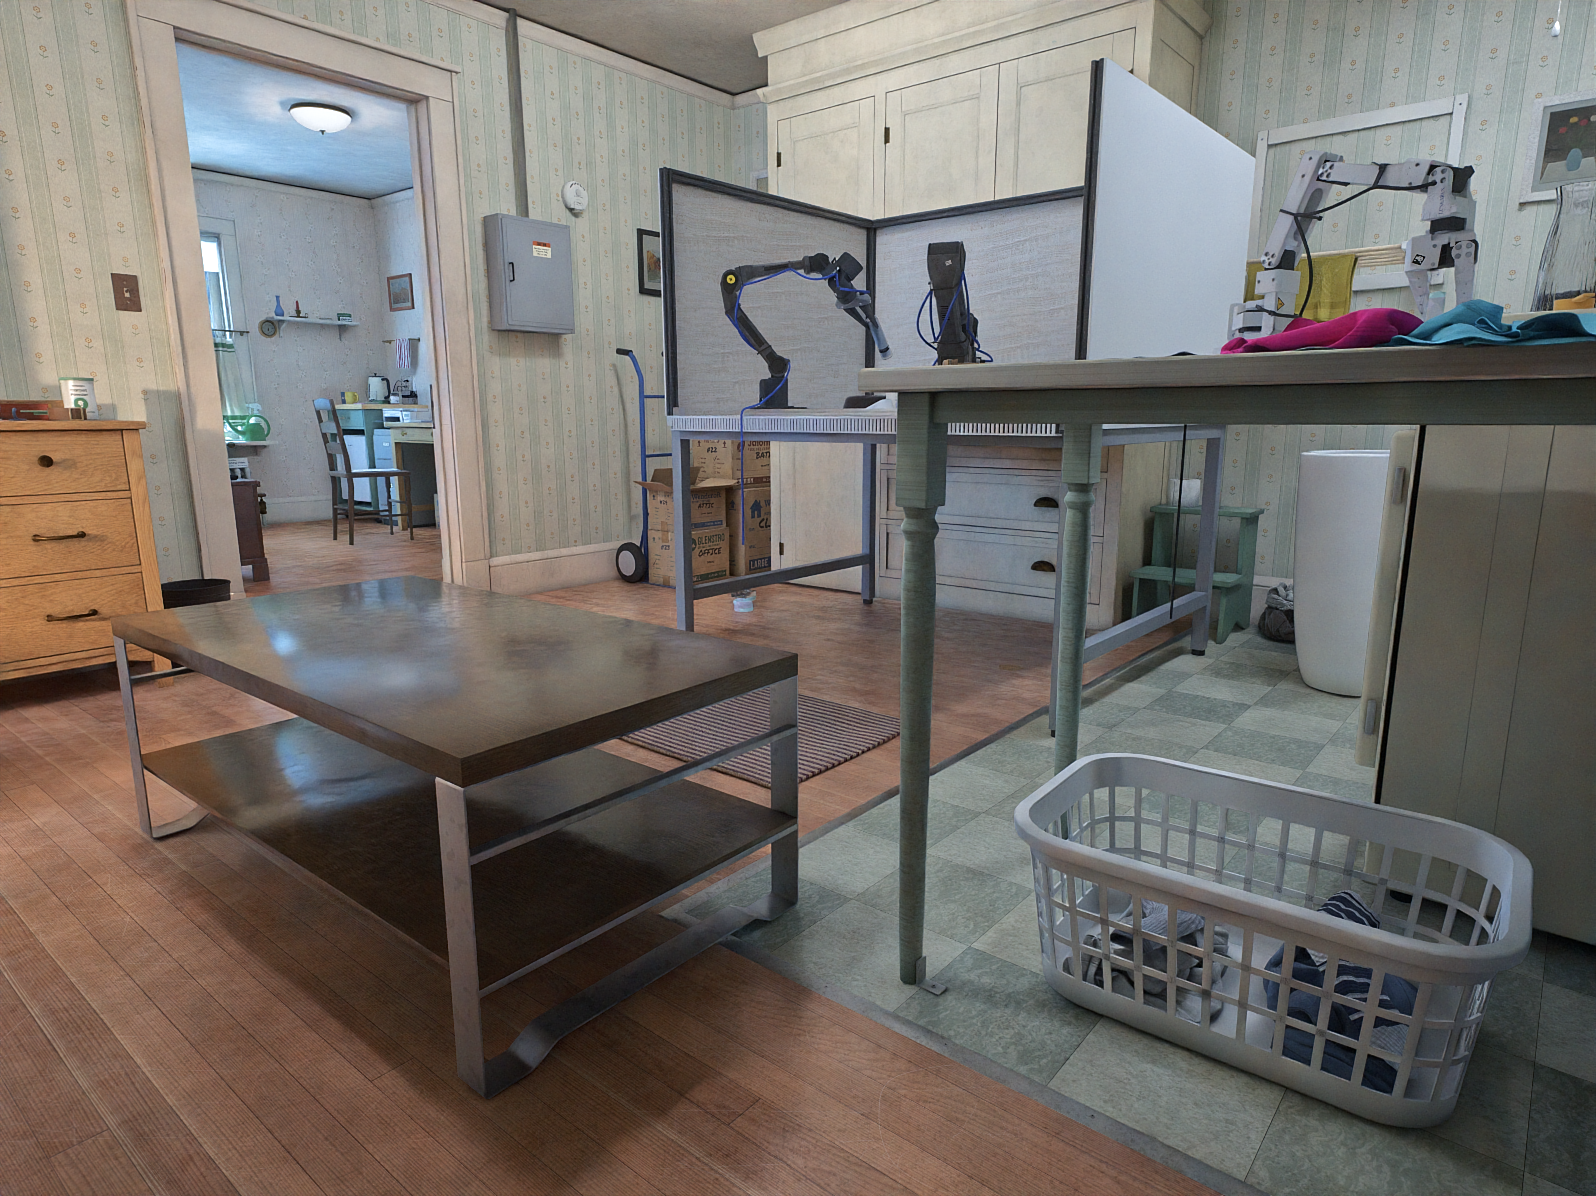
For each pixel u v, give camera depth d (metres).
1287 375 0.913
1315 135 3.344
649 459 4.841
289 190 6.943
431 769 1.114
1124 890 1.232
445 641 1.611
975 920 1.563
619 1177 1.045
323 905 1.621
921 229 3.739
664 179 3.014
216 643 1.603
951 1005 1.341
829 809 1.998
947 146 3.726
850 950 1.477
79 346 2.995
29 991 1.391
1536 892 1.477
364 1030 1.294
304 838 1.506
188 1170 1.062
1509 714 1.463
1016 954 1.466
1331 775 2.181
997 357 3.610
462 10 3.802
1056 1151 1.079
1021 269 3.497
